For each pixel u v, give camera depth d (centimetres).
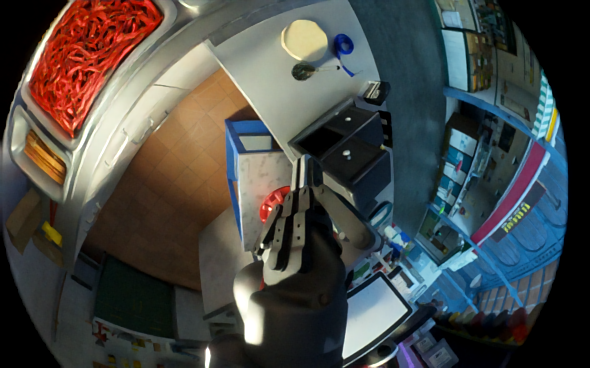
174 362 99.0
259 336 7.1
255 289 27.1
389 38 107.3
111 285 88.9
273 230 15.5
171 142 100.1
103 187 44.8
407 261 941.2
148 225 123.1
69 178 13.4
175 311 143.1
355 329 25.5
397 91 152.0
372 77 37.7
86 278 76.2
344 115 37.7
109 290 82.5
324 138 41.0
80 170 18.7
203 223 148.4
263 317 7.6
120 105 19.2
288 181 59.2
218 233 134.3
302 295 9.2
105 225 98.5
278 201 58.8
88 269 86.6
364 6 79.7
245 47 24.3
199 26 18.1
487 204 297.4
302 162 15.3
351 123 34.4
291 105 35.1
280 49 26.8
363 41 30.2
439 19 80.6
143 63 16.3
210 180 129.4
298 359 5.7
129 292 105.8
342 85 36.4
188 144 106.8
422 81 157.8
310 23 23.9
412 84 154.3
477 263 474.2
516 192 93.8
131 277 122.1
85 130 12.7
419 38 112.6
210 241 133.4
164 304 138.7
